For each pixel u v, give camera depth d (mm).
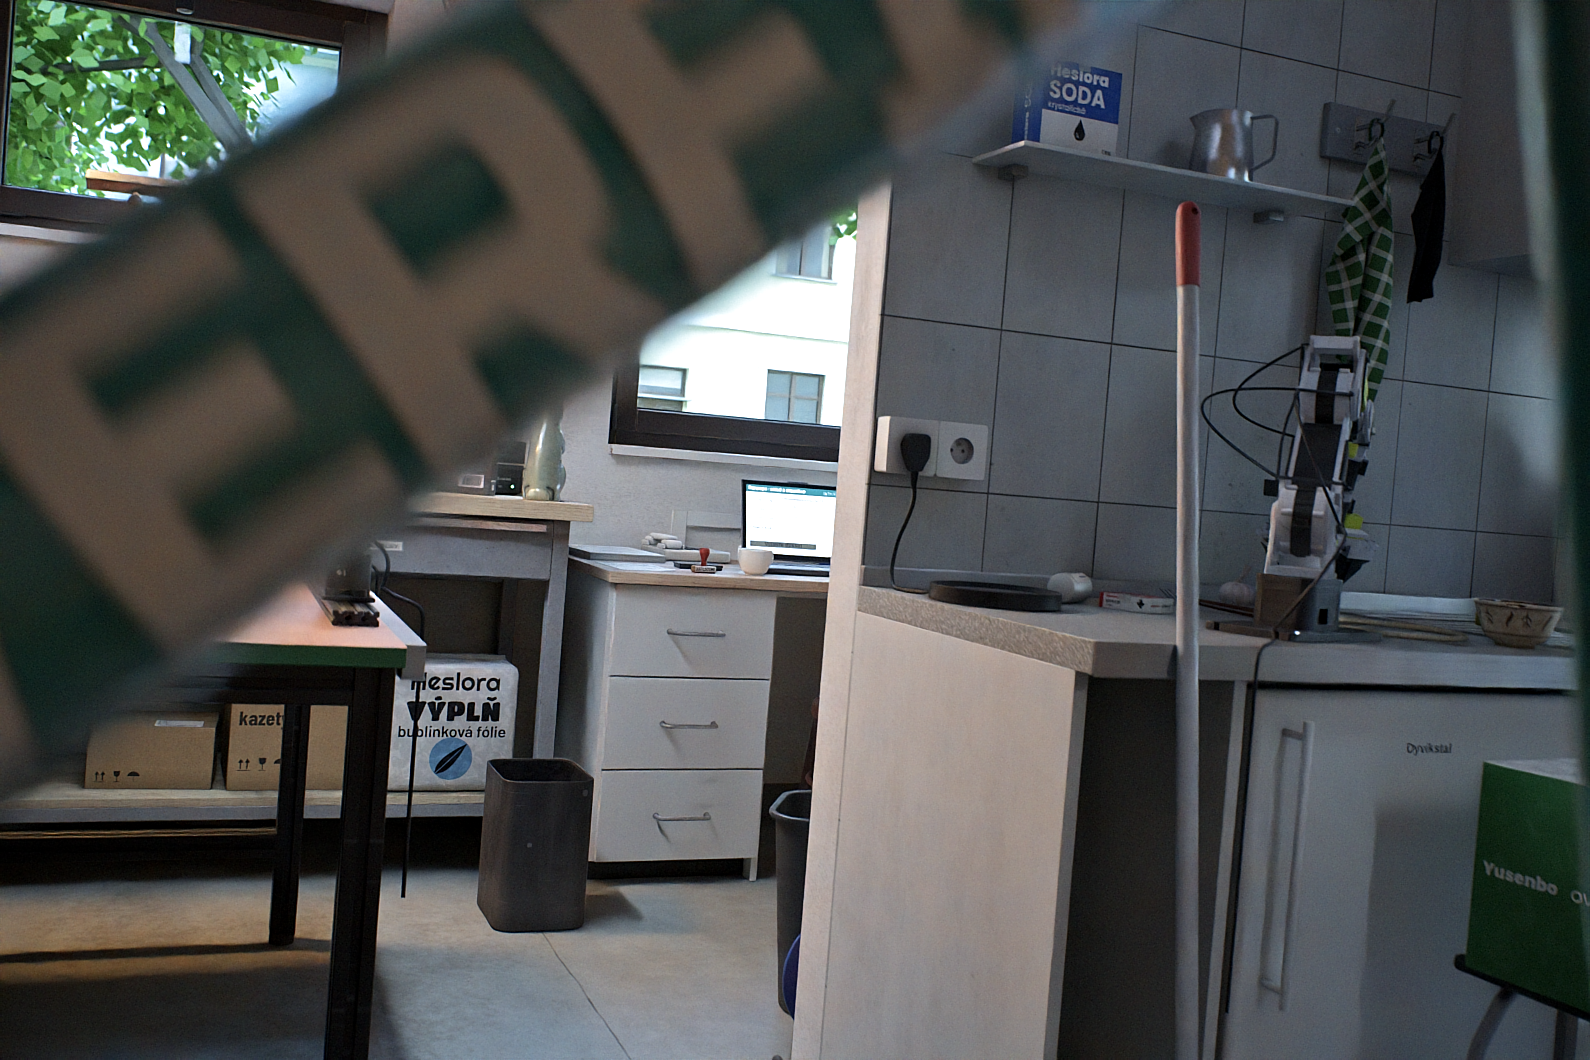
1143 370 2352
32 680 129
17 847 2745
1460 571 2628
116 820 3170
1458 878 1872
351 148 135
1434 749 1845
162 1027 2475
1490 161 2504
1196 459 1661
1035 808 1704
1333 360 2495
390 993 2709
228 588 135
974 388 2238
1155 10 181
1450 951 1873
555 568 3432
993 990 1764
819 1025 2212
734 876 3671
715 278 154
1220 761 1746
